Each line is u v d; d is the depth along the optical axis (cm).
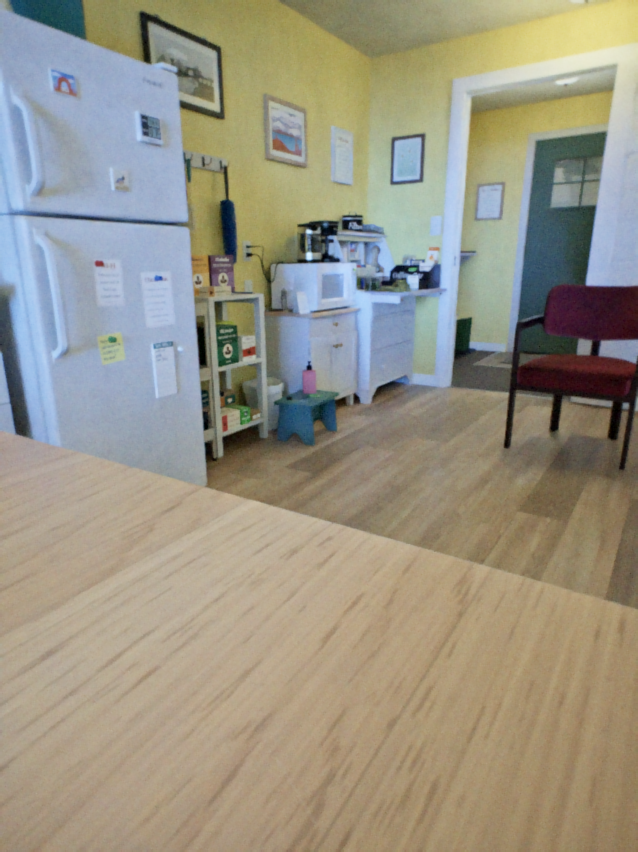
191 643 13.0
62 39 151.1
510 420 288.1
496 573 15.7
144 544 17.5
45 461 24.8
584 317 297.0
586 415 355.7
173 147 186.4
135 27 245.1
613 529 206.7
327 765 9.8
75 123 157.1
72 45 153.5
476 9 332.1
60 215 163.8
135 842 8.6
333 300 344.1
